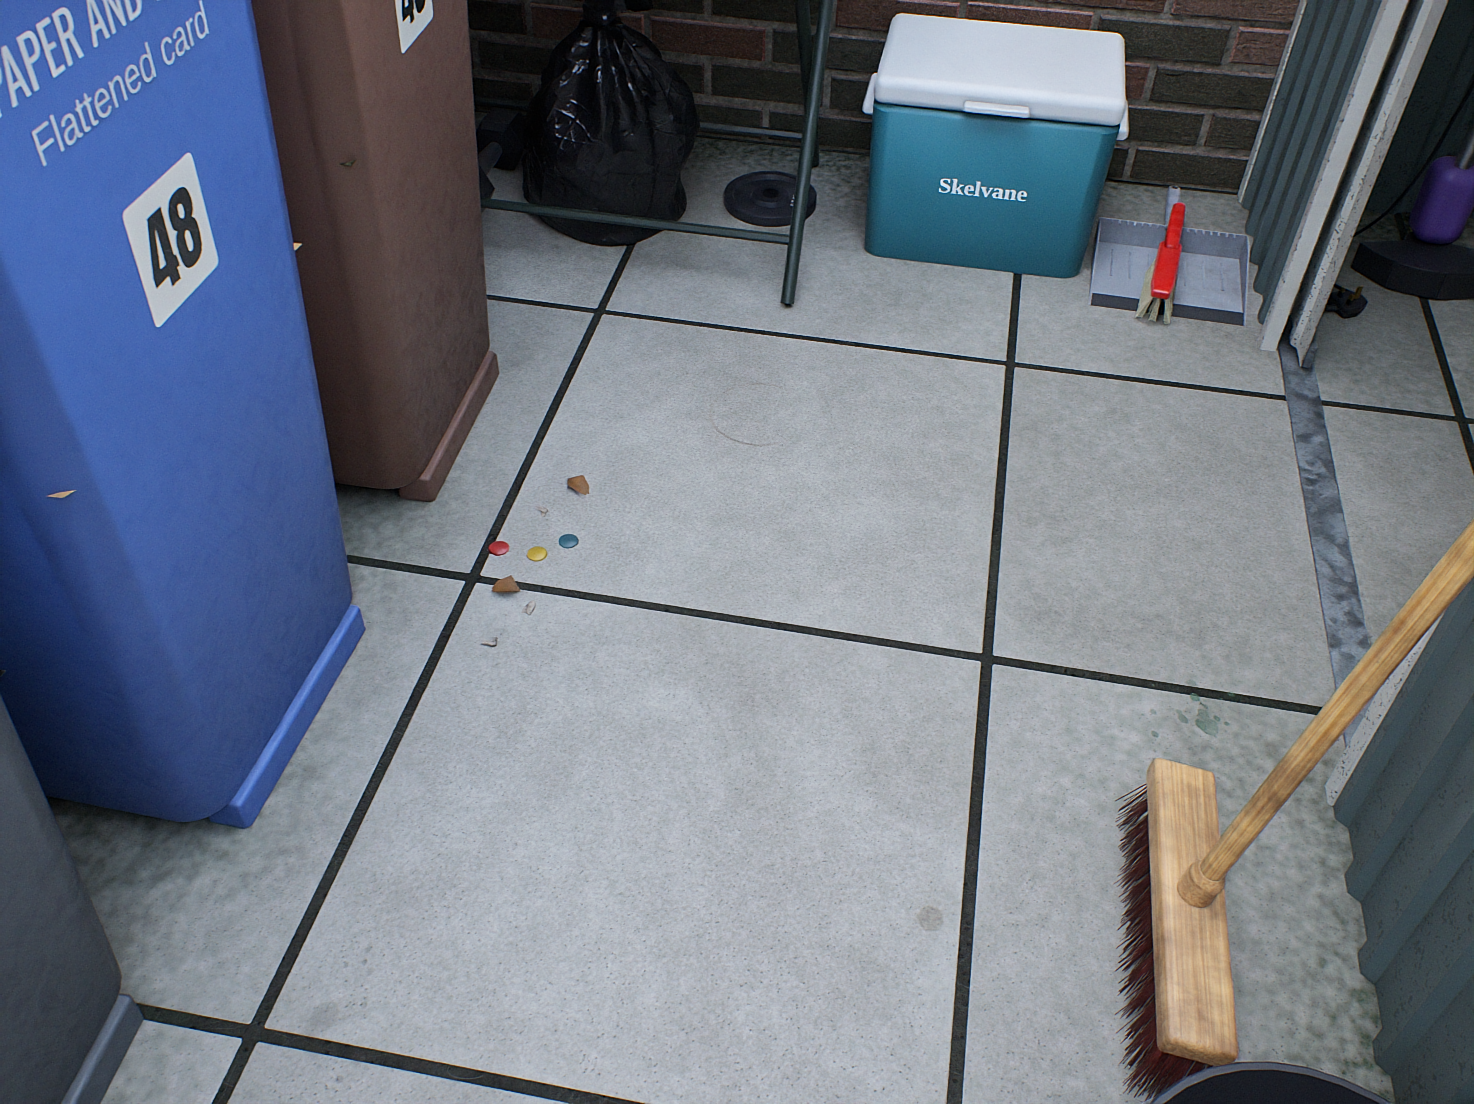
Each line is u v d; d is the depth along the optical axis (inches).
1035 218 84.20
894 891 53.95
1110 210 93.33
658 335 81.48
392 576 66.23
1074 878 54.61
